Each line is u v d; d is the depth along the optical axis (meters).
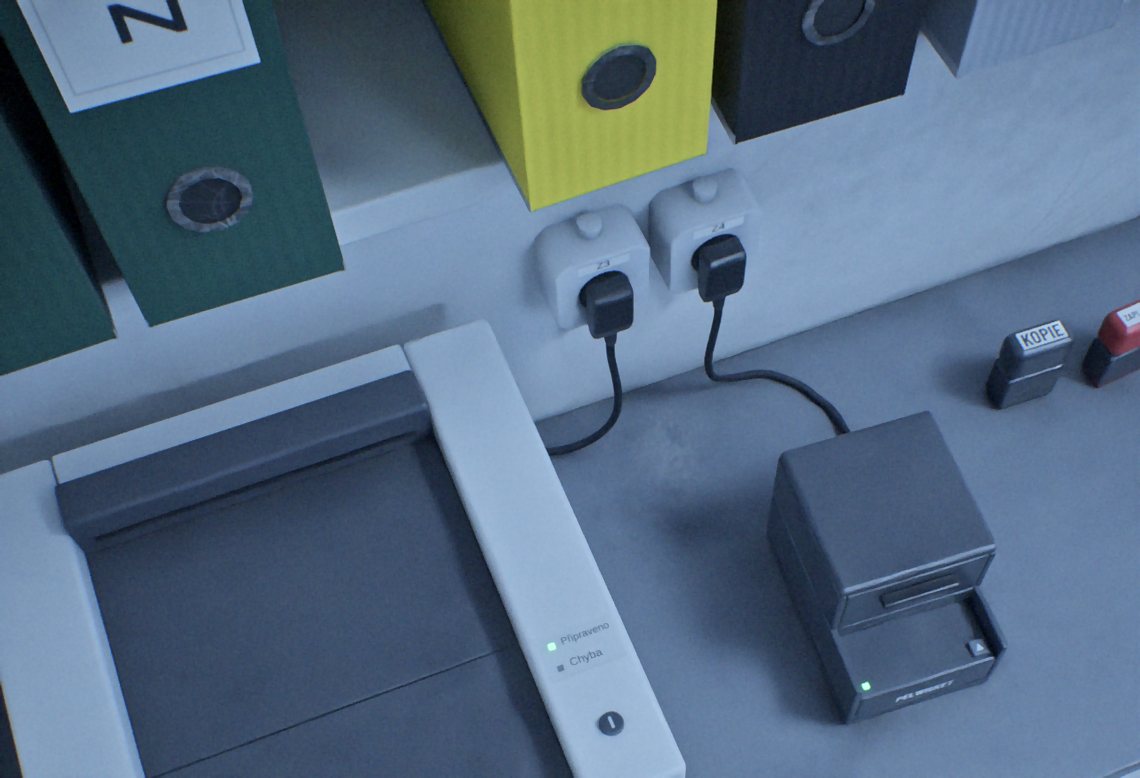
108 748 0.879
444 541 0.971
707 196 1.035
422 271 1.020
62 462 0.968
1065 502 1.204
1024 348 1.173
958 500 1.050
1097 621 1.156
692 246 1.048
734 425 1.236
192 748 0.906
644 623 1.154
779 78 0.538
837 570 1.025
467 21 0.526
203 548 0.968
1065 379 1.259
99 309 0.504
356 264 0.987
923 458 1.066
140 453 0.971
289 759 0.903
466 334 1.016
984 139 1.148
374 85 0.576
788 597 1.164
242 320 0.991
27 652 0.907
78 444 1.035
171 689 0.923
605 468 1.217
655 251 1.083
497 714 0.917
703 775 1.098
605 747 0.881
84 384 0.984
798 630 1.152
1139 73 1.153
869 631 1.095
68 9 0.400
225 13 0.420
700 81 0.524
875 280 1.266
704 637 1.148
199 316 0.971
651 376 1.257
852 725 1.116
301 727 0.912
